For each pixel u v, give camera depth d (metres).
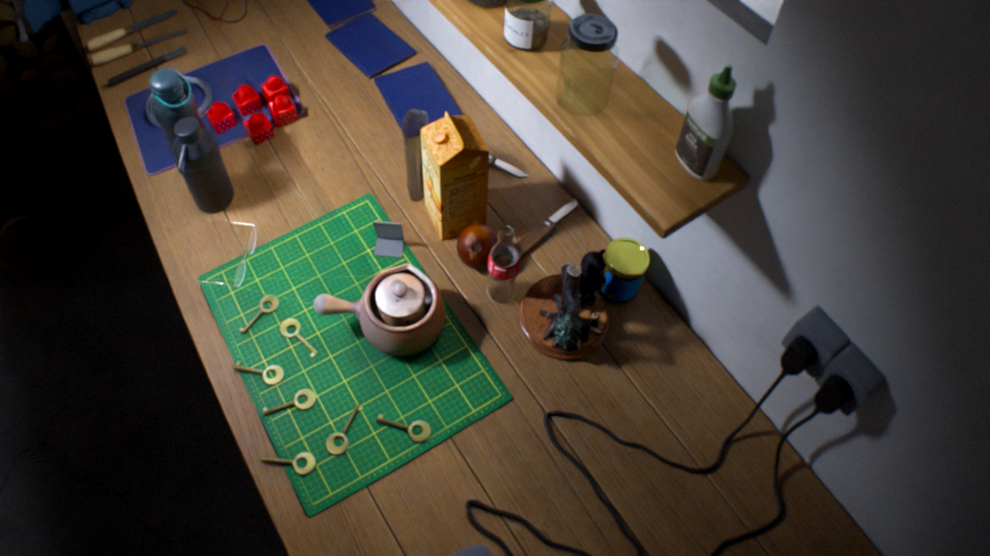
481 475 1.013
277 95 1.454
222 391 1.114
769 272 0.919
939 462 0.738
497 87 1.434
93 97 2.799
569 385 1.094
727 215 0.955
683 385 1.081
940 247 0.647
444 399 1.088
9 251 2.134
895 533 0.851
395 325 1.107
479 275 1.230
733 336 1.052
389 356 1.139
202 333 1.182
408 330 1.078
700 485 0.979
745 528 0.933
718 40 0.833
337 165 1.404
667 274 1.155
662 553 0.923
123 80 1.594
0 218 2.493
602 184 1.228
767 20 0.750
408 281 1.113
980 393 0.653
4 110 2.570
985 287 0.609
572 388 1.091
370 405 1.088
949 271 0.646
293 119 1.478
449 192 1.183
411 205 1.333
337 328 1.175
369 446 1.046
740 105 0.846
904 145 0.646
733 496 0.964
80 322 2.211
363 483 1.011
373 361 1.135
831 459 0.934
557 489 0.993
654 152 0.912
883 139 0.668
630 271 1.115
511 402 1.083
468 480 1.009
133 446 1.945
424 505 0.989
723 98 0.788
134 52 1.668
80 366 2.111
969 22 0.528
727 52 0.828
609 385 1.090
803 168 0.790
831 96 0.710
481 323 1.180
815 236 0.814
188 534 1.785
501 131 1.441
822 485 0.959
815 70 0.716
